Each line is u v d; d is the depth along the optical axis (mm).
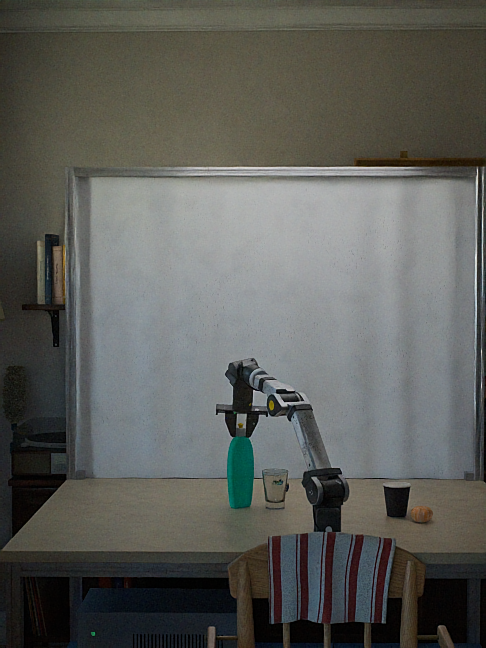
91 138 4703
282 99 4669
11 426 4690
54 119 4705
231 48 4668
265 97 4671
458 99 4644
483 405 4019
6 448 4766
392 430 4063
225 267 4060
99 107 4696
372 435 4075
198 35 4671
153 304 4058
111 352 4068
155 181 4043
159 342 4065
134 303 4066
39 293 4554
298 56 4660
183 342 4068
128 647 3332
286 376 4060
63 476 4389
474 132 4647
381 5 4566
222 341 4071
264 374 3375
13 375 4684
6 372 4685
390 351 4055
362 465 4073
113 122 4697
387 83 4652
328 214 4045
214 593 3525
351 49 4651
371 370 4065
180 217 4051
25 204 4723
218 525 3320
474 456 4032
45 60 4697
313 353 4066
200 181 4041
